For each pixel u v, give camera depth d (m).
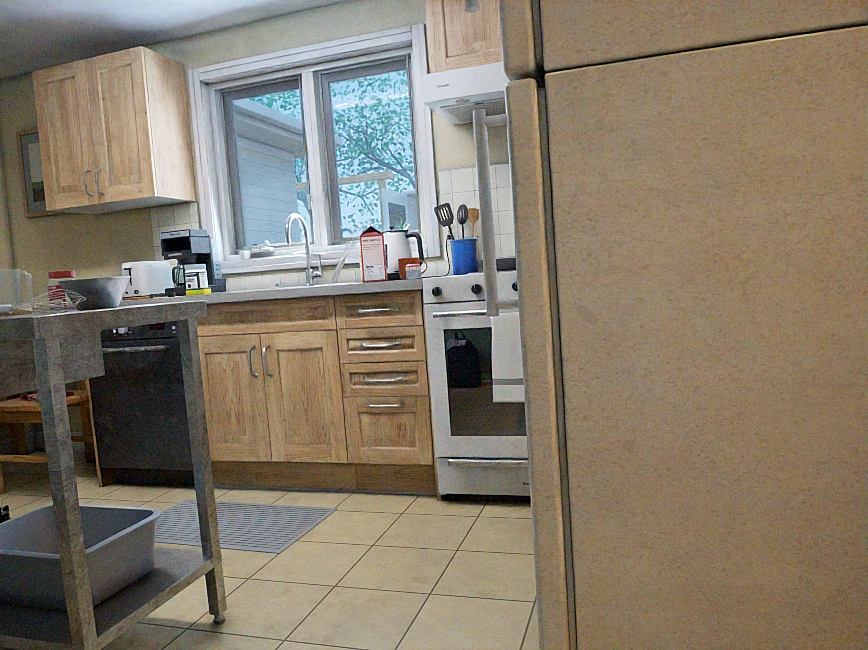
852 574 0.939
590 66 0.982
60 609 1.516
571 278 1.018
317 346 2.789
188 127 3.548
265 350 2.828
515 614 1.755
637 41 0.956
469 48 2.749
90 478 3.394
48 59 3.663
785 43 0.900
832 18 0.880
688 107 0.945
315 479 2.928
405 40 3.150
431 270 3.212
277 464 2.979
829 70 0.887
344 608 1.856
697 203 0.954
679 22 0.937
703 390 0.976
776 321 0.938
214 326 2.934
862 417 0.916
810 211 0.911
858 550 0.934
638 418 1.008
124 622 1.469
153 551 1.726
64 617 1.494
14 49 3.472
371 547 2.270
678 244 0.967
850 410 0.920
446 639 1.659
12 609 1.548
